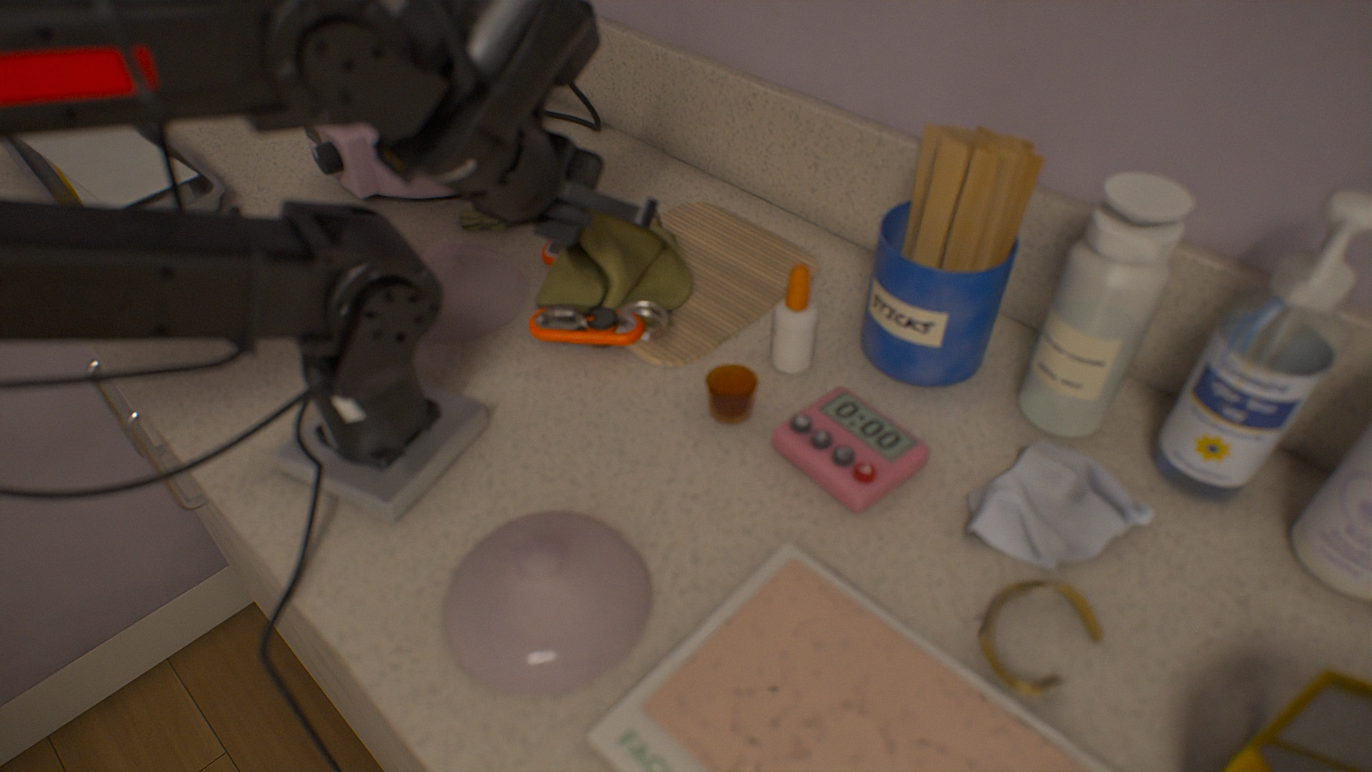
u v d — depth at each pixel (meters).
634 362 0.603
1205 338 0.538
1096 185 0.555
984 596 0.463
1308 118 0.456
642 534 0.495
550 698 0.423
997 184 0.516
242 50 0.352
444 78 0.424
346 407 0.479
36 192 0.776
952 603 0.460
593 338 0.597
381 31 0.373
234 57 0.350
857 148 0.655
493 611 0.459
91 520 1.206
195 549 1.355
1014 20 0.540
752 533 0.495
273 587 0.897
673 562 0.481
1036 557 0.480
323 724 1.324
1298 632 0.446
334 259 0.423
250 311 0.415
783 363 0.587
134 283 0.377
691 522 0.501
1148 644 0.442
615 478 0.525
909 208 0.577
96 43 0.321
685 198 0.760
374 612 0.459
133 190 0.715
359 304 0.440
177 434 0.555
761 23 0.681
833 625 0.434
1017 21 0.539
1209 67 0.477
